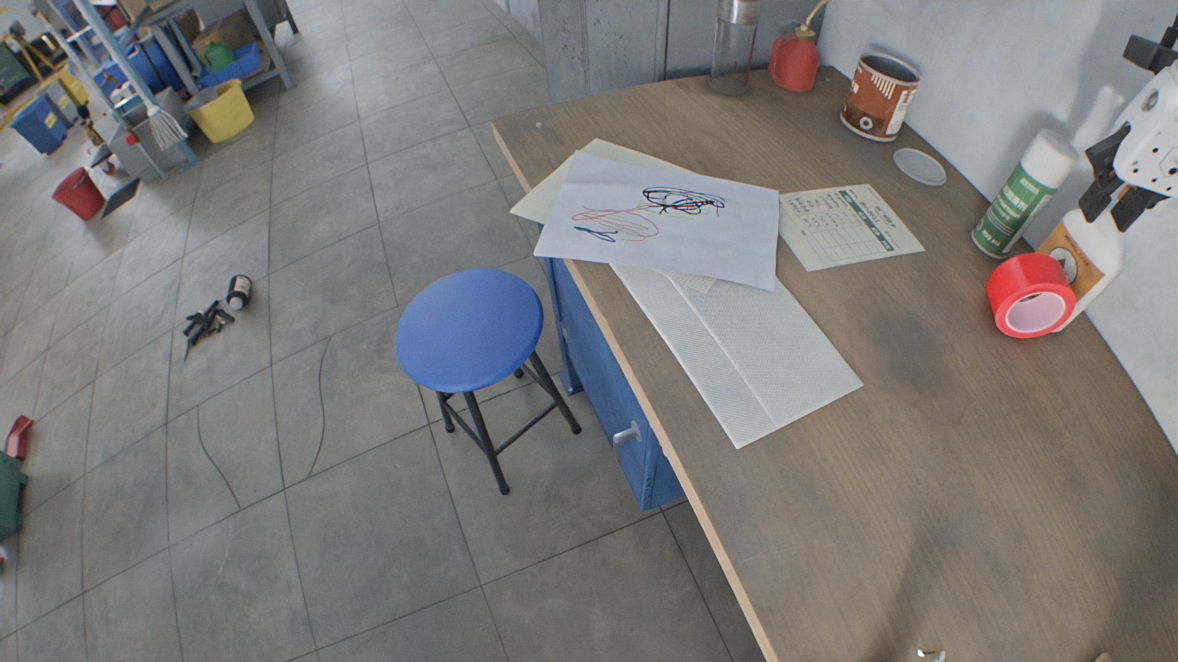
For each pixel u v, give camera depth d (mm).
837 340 538
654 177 634
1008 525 459
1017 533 456
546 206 618
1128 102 358
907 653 420
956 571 445
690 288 561
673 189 620
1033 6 392
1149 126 229
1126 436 495
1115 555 442
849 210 618
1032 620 423
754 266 570
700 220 599
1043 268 454
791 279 570
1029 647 414
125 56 1379
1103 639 410
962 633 424
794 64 688
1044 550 448
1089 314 563
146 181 2049
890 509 469
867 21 654
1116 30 320
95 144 2019
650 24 707
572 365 1328
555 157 660
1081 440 494
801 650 426
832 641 428
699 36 724
